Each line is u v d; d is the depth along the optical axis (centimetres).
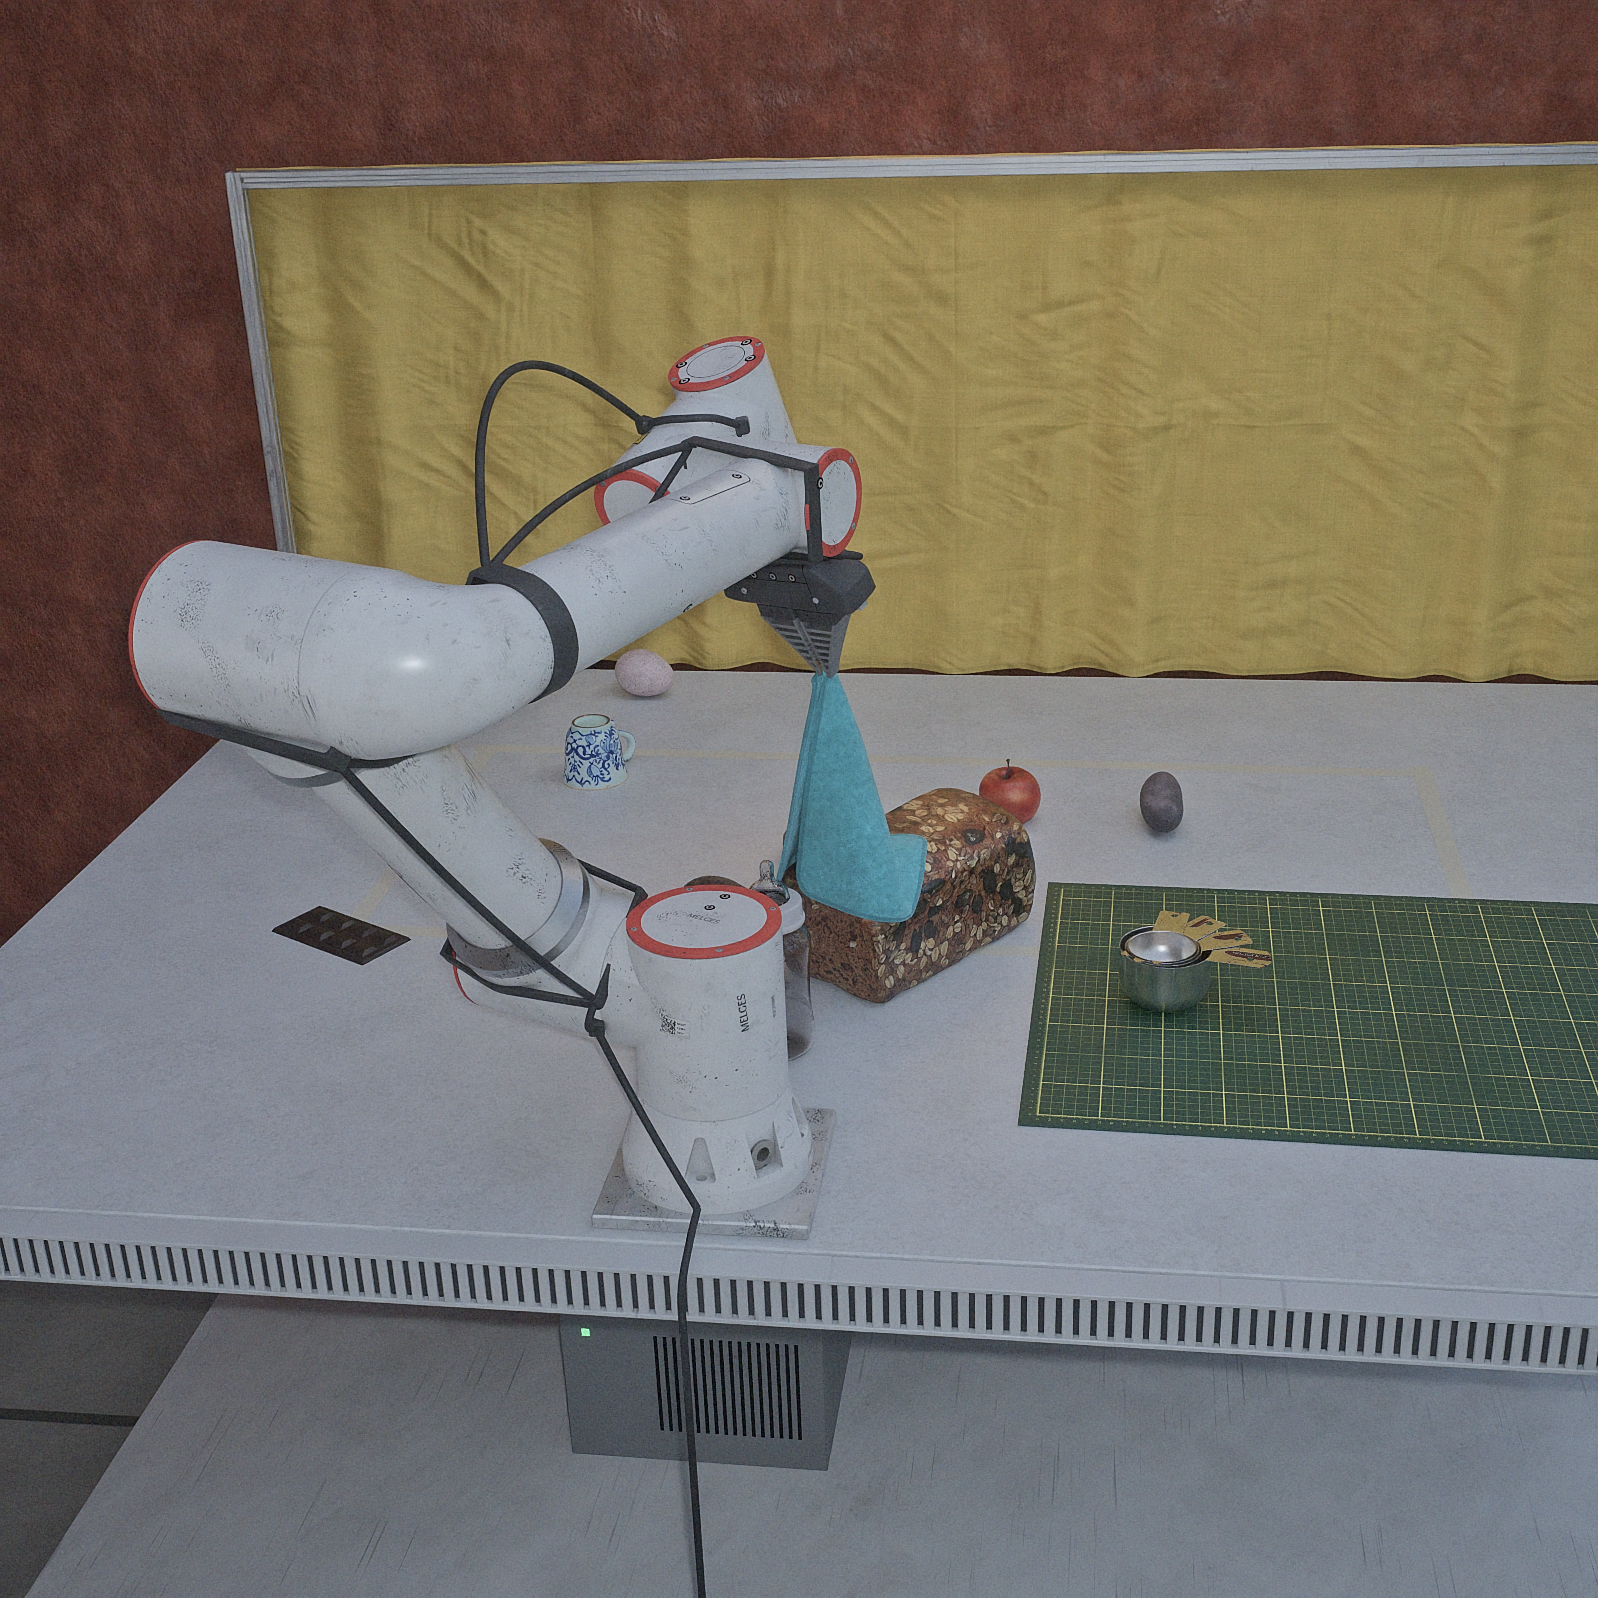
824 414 255.5
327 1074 179.0
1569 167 233.7
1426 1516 212.9
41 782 300.4
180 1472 225.3
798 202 245.9
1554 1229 152.6
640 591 132.8
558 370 146.8
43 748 298.1
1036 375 250.6
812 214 246.3
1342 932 196.1
